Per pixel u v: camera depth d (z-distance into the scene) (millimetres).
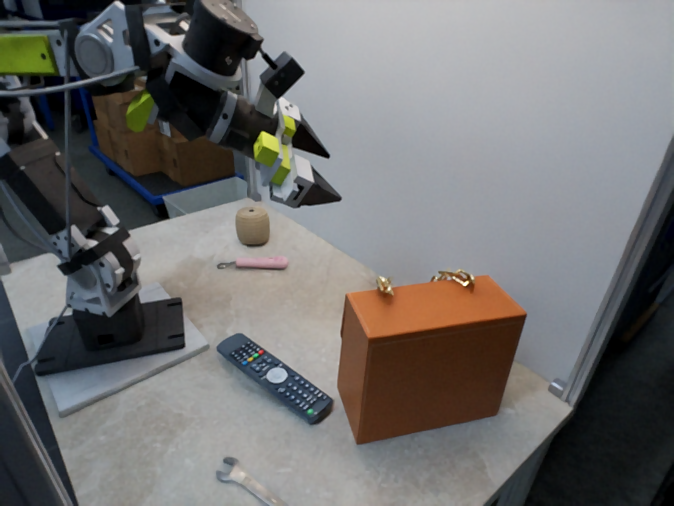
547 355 666
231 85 451
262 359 675
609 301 550
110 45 434
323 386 660
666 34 442
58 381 640
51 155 597
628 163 503
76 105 4123
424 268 809
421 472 547
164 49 422
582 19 493
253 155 511
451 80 644
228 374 675
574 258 586
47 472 123
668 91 455
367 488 528
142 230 1052
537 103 560
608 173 522
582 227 566
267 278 895
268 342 737
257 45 432
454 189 701
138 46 420
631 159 499
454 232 729
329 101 866
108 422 597
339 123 863
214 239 1024
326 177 951
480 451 574
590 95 511
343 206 937
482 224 681
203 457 557
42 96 4127
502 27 564
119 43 430
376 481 536
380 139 792
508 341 543
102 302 633
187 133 475
